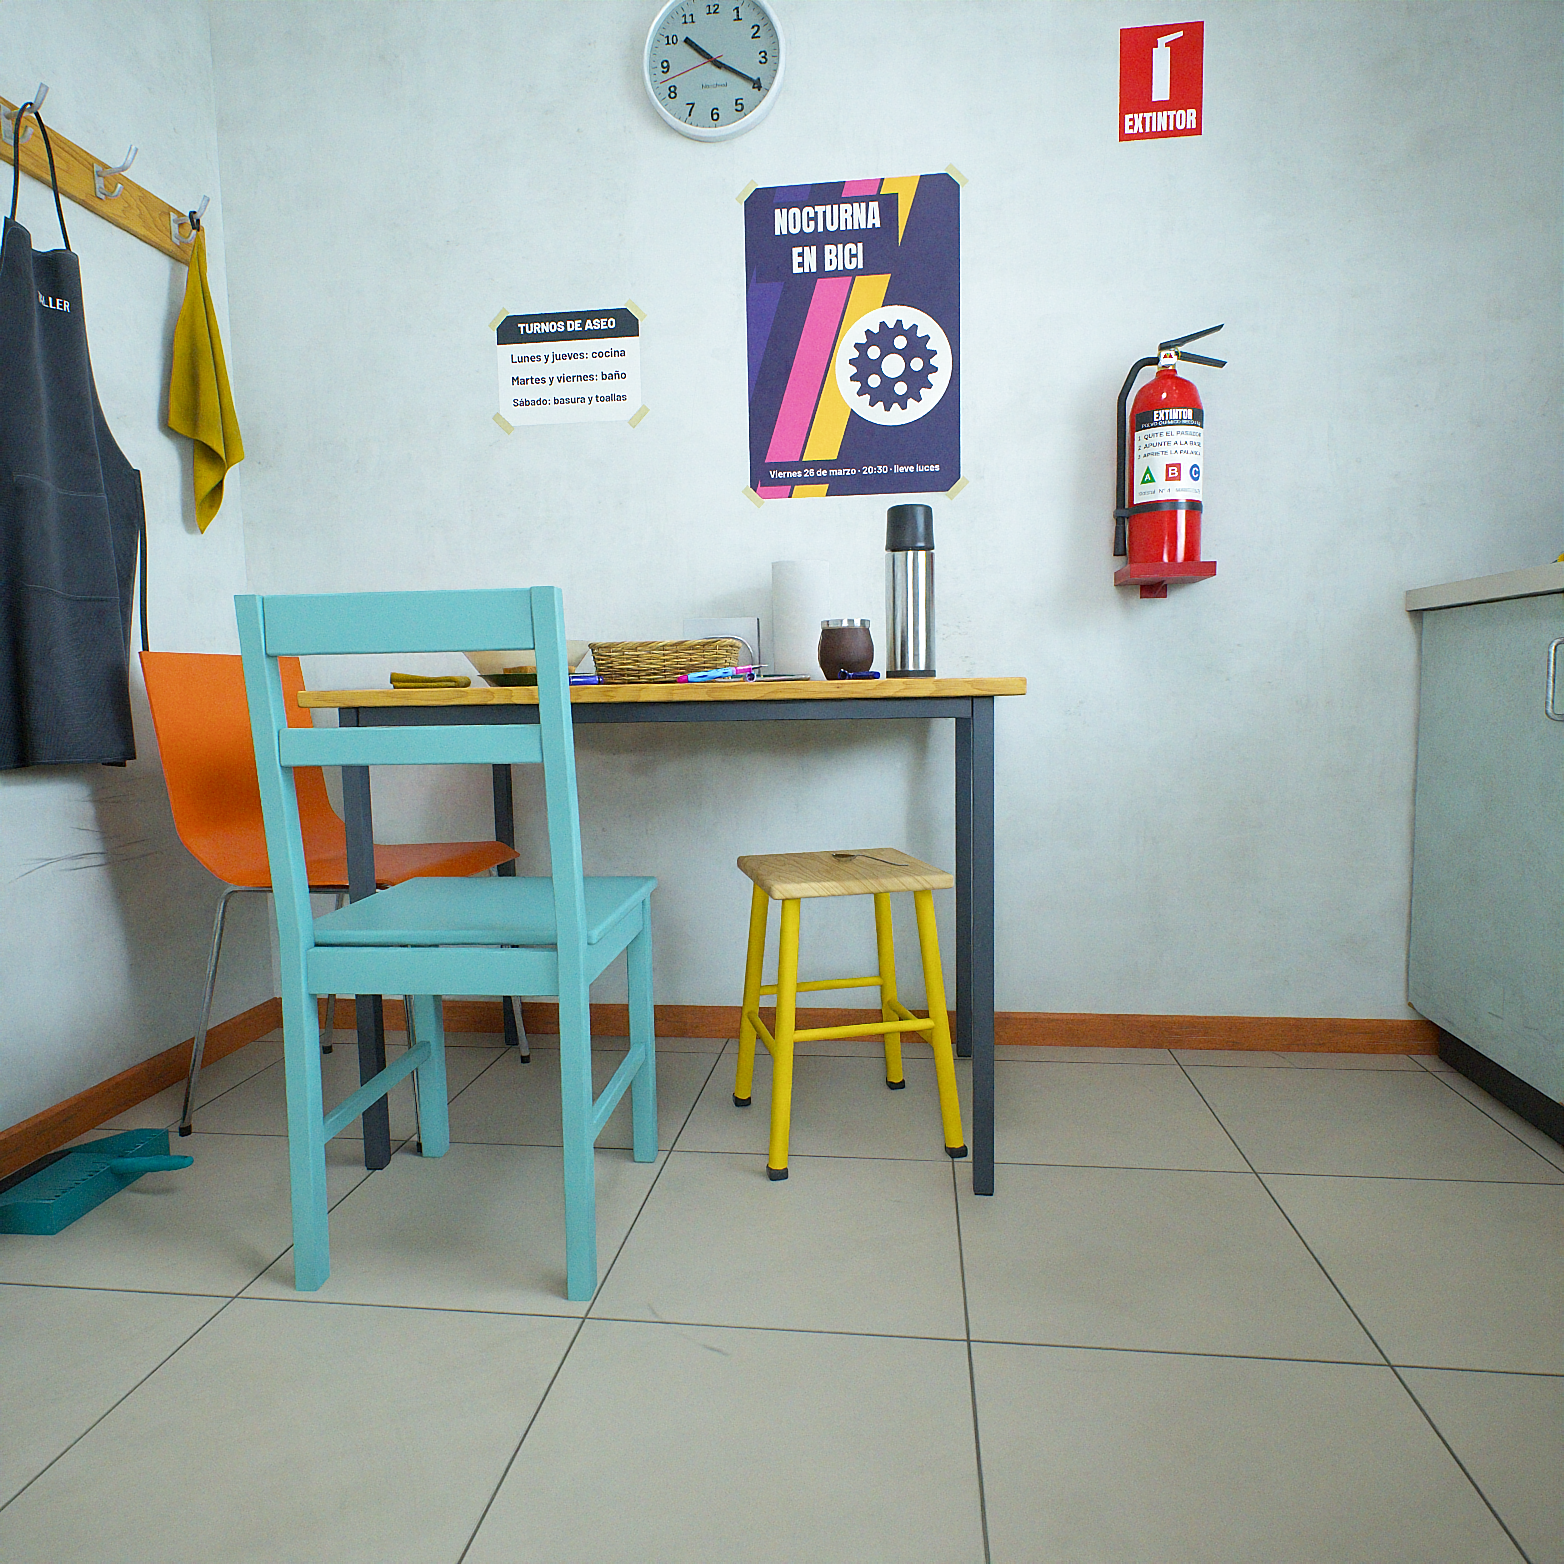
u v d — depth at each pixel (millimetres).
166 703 1743
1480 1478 969
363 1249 1406
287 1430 1062
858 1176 1587
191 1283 1332
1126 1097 1867
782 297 2069
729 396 2101
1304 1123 1744
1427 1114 1770
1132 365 2001
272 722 1227
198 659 1832
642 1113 1637
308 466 2226
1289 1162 1605
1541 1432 1026
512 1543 916
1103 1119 1775
